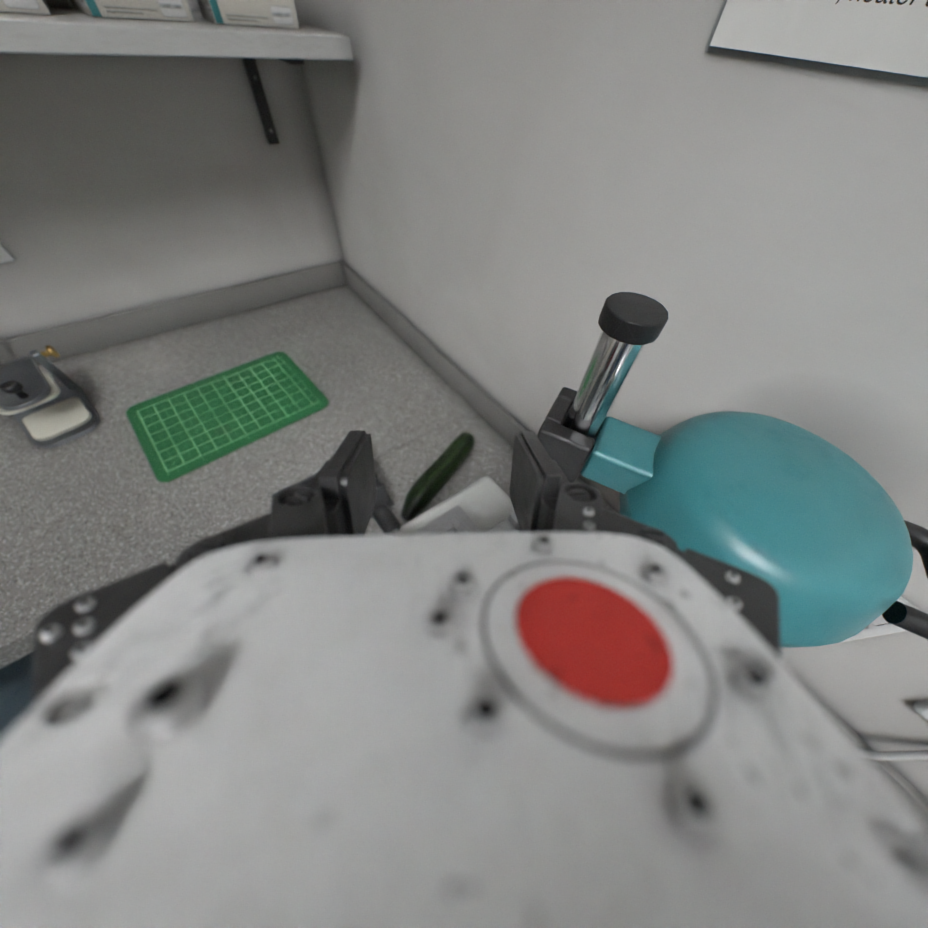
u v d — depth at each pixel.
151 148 0.604
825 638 0.192
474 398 0.679
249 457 0.597
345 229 0.823
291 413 0.660
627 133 0.287
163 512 0.526
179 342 0.764
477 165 0.425
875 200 0.205
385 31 0.442
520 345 0.517
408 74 0.445
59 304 0.661
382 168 0.587
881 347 0.230
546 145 0.345
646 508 0.229
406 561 0.060
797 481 0.204
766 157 0.231
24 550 0.479
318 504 0.089
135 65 0.541
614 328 0.180
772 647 0.065
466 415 0.693
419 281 0.663
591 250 0.359
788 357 0.271
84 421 0.602
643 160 0.287
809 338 0.256
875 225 0.209
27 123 0.518
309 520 0.082
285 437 0.628
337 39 0.467
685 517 0.205
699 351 0.321
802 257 0.240
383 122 0.529
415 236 0.603
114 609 0.067
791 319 0.259
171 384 0.686
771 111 0.220
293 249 0.837
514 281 0.466
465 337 0.626
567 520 0.087
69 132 0.545
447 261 0.564
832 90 0.199
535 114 0.340
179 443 0.600
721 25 0.218
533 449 0.120
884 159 0.196
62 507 0.519
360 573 0.056
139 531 0.506
